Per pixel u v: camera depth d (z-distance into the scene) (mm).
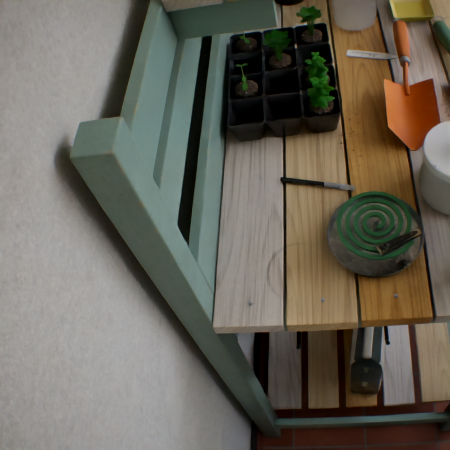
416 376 1444
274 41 878
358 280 722
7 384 362
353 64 951
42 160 436
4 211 378
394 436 1368
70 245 478
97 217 539
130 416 582
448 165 684
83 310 494
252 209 820
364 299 704
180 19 660
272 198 823
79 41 512
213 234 778
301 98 859
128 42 649
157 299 705
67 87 485
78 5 510
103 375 524
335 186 804
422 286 696
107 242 560
